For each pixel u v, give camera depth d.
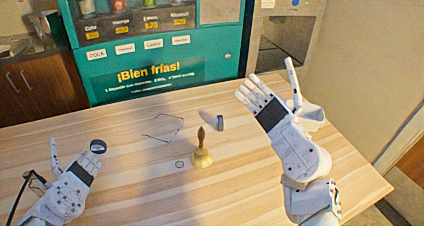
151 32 0.989
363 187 0.675
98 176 0.687
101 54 0.939
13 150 0.737
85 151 0.588
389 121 1.136
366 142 1.325
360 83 1.290
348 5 1.218
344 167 0.746
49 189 0.335
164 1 0.988
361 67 1.255
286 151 0.405
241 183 0.699
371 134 1.277
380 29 1.065
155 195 0.651
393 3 0.965
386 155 1.174
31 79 1.141
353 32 1.244
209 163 0.750
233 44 1.191
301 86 1.690
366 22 1.136
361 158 0.778
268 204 0.639
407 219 1.205
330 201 0.329
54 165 0.445
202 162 0.739
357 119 1.371
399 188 1.223
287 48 1.671
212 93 1.083
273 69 1.460
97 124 0.882
